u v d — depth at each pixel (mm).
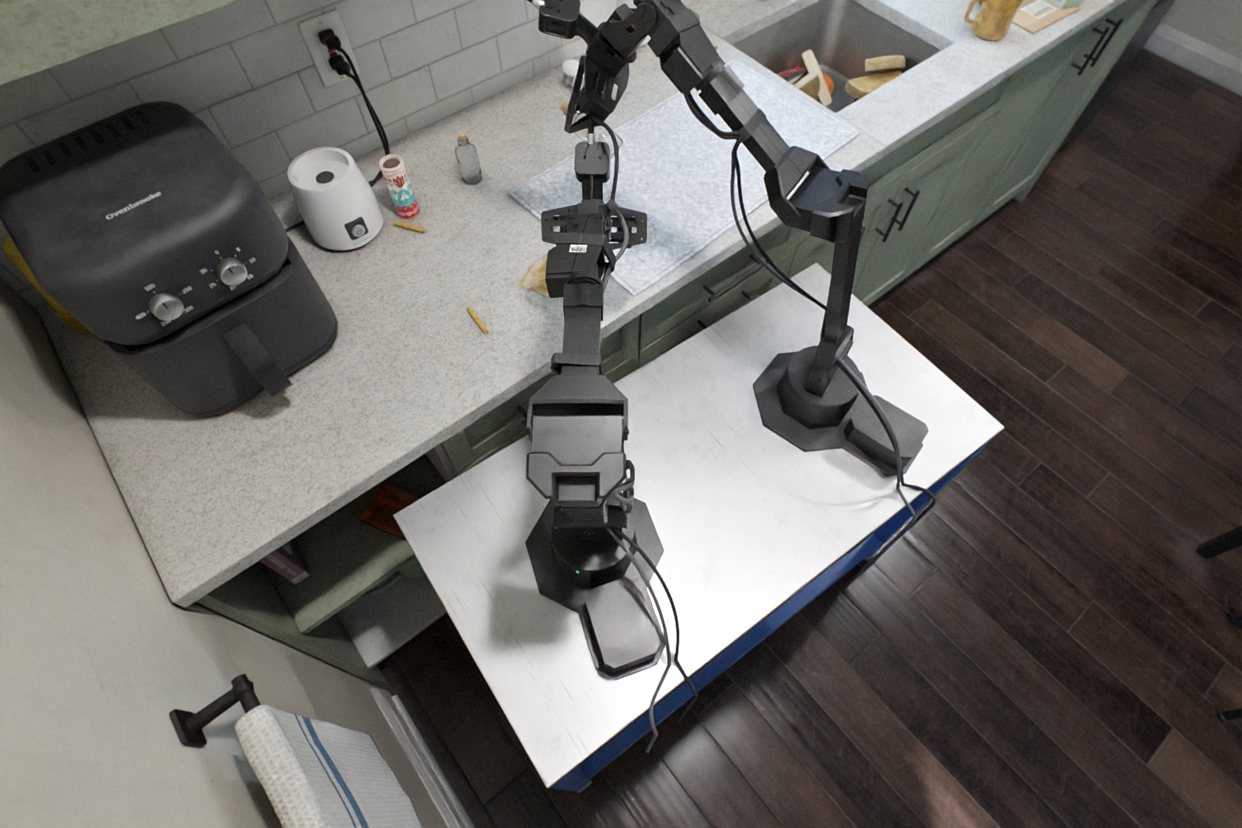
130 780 576
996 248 2427
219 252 823
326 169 1125
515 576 1030
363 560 1313
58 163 838
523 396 1150
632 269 1157
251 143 1158
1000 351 2191
